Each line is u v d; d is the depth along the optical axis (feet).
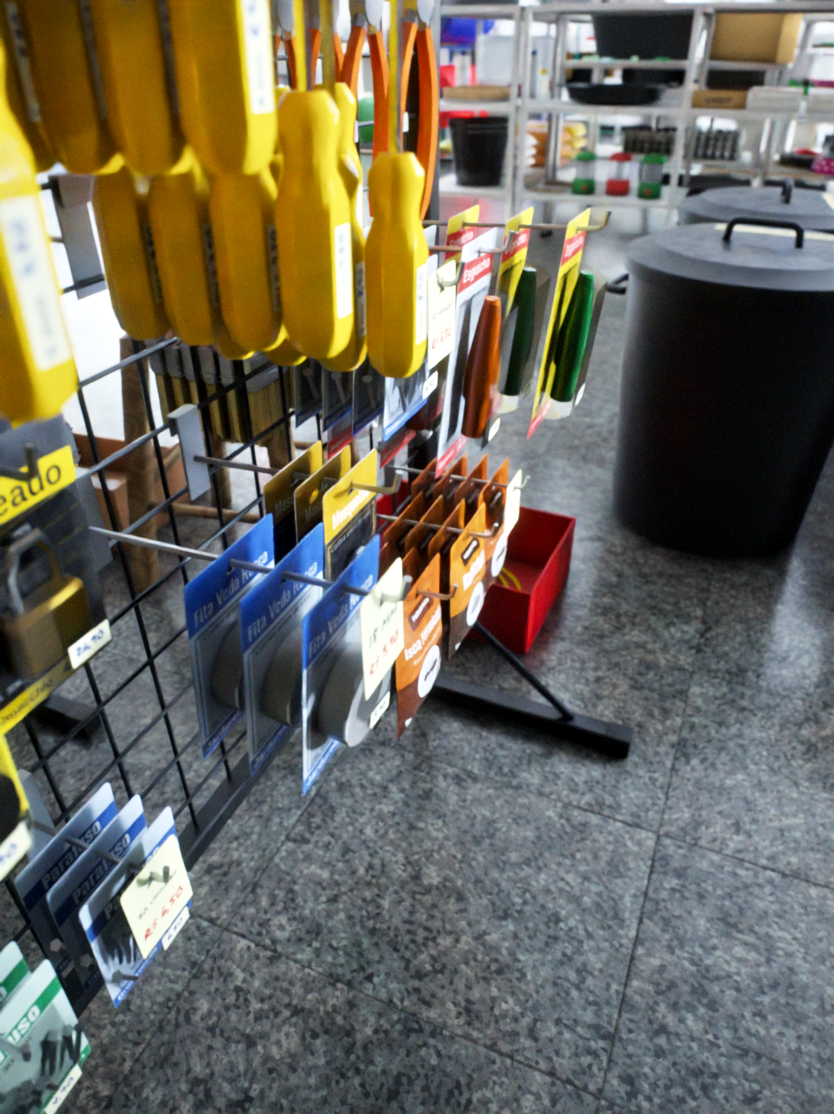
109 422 6.471
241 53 0.691
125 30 0.708
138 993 2.550
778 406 4.035
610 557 4.692
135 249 1.047
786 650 3.958
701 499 4.463
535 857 2.973
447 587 2.394
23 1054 1.092
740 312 3.803
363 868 2.943
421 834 3.068
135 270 1.063
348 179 1.055
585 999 2.520
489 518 2.570
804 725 3.522
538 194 10.789
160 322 1.120
